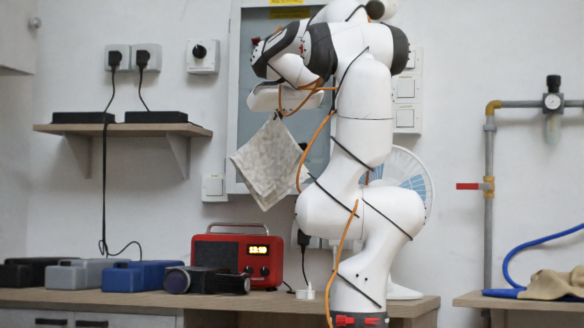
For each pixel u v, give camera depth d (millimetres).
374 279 2003
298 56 2419
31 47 2976
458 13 2903
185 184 3082
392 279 2900
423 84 2915
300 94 2614
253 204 3022
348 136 1988
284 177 2658
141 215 3112
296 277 2973
